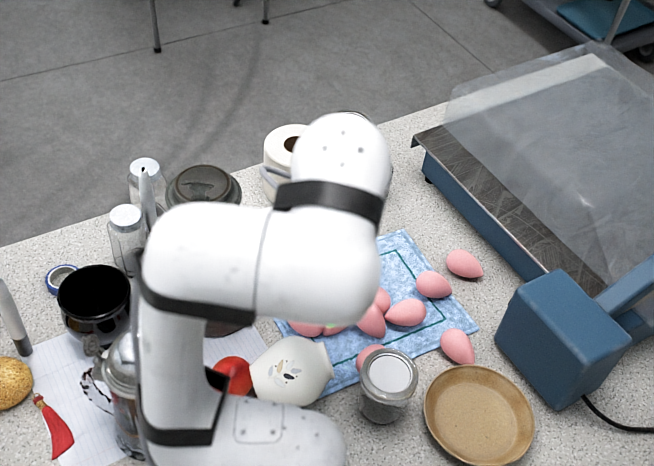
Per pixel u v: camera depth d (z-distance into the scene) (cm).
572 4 313.2
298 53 305.3
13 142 254.5
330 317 50.7
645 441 96.5
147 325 53.1
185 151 258.9
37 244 110.4
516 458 90.5
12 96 270.8
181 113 272.7
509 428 95.6
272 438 60.7
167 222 51.1
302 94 286.8
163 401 56.8
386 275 111.3
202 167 90.3
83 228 113.2
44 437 90.2
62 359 97.5
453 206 123.3
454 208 123.0
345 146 52.1
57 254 109.4
